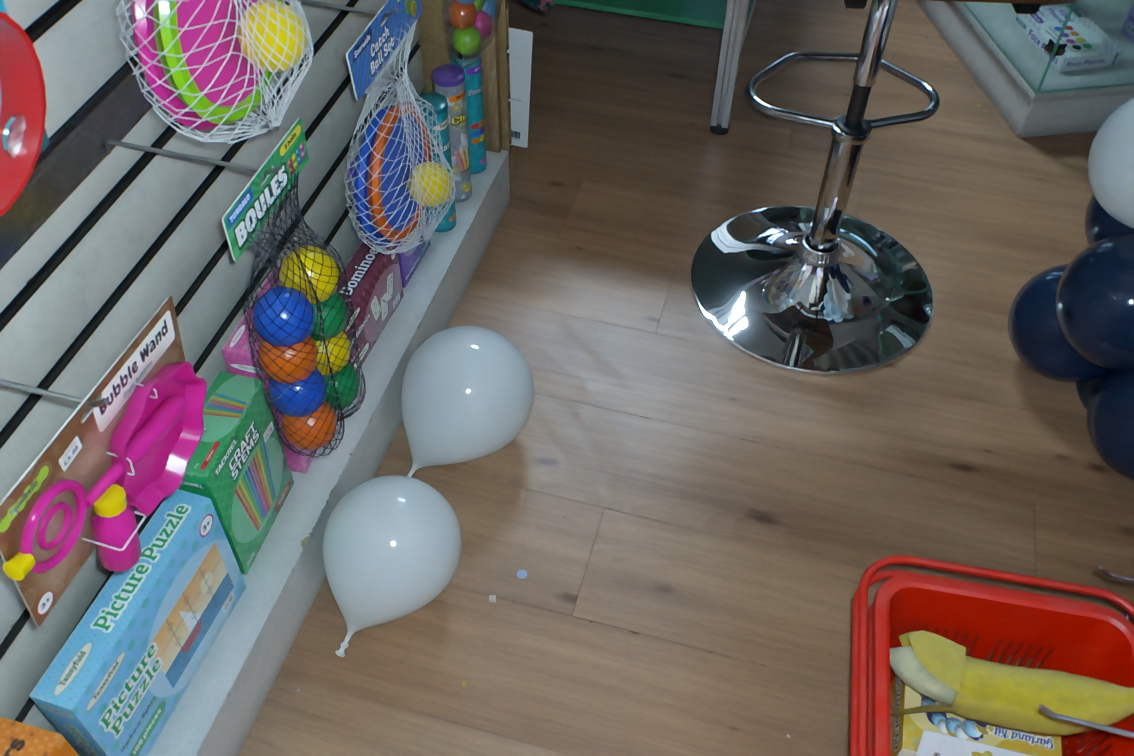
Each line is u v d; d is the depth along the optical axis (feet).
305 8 4.699
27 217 3.237
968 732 3.696
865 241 6.587
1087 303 4.894
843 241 6.531
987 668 3.587
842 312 6.085
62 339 3.538
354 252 5.849
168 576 3.838
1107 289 4.823
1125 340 4.829
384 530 4.453
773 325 6.073
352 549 4.461
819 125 5.563
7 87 2.277
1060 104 7.242
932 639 3.620
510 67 6.651
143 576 3.774
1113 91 7.185
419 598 4.569
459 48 5.040
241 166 3.421
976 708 3.565
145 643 3.794
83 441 2.780
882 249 6.548
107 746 3.711
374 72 4.068
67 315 3.536
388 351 5.411
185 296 4.314
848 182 5.694
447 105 5.486
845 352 5.966
